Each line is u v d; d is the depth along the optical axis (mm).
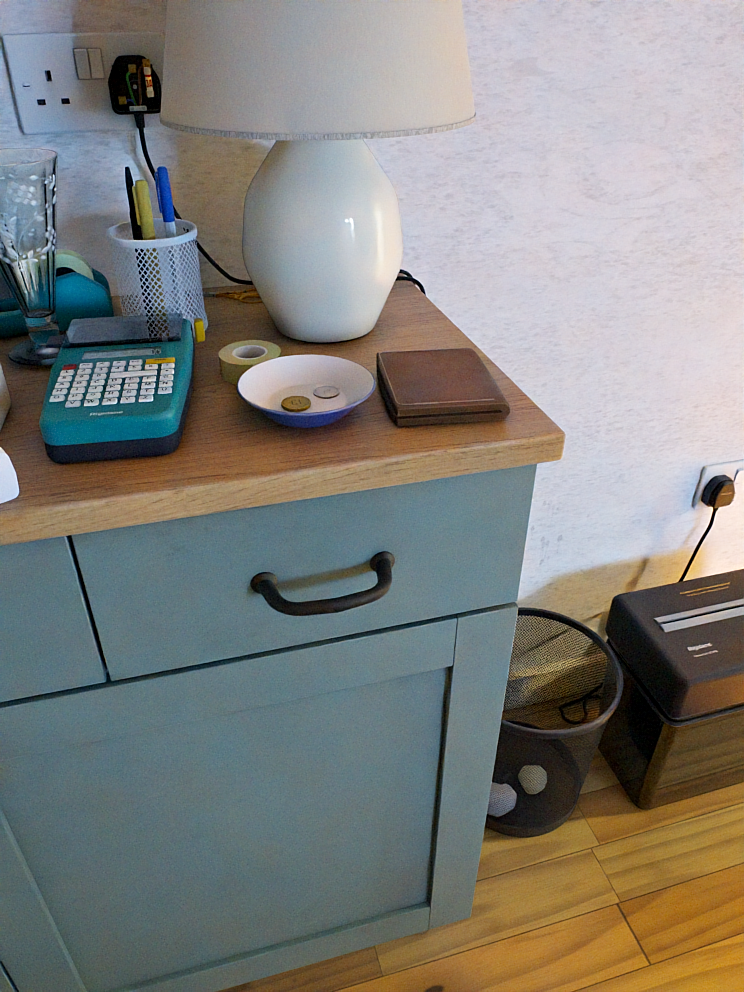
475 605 668
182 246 740
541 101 853
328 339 713
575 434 1131
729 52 881
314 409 590
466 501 600
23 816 666
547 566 1270
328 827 803
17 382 647
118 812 698
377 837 840
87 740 627
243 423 587
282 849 802
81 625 561
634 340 1068
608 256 984
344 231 640
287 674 650
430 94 559
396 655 675
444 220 897
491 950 1071
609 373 1088
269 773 727
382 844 851
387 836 845
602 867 1175
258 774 724
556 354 1045
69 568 532
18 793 649
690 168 949
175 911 810
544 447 578
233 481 519
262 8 511
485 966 1053
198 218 819
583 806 1265
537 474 1153
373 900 913
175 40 562
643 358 1090
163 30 718
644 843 1209
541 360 1043
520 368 1041
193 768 693
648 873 1167
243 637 612
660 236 990
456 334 742
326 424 578
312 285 660
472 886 947
